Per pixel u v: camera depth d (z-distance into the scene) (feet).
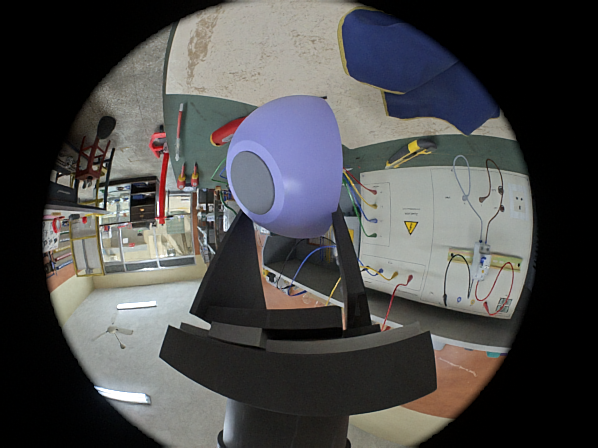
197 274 14.130
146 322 5.637
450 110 0.188
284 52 0.191
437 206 0.854
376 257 1.398
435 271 0.894
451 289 0.743
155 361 3.312
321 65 0.241
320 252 2.564
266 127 0.167
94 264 2.511
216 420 1.751
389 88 0.243
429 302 0.912
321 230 0.257
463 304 0.610
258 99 0.424
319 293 1.698
